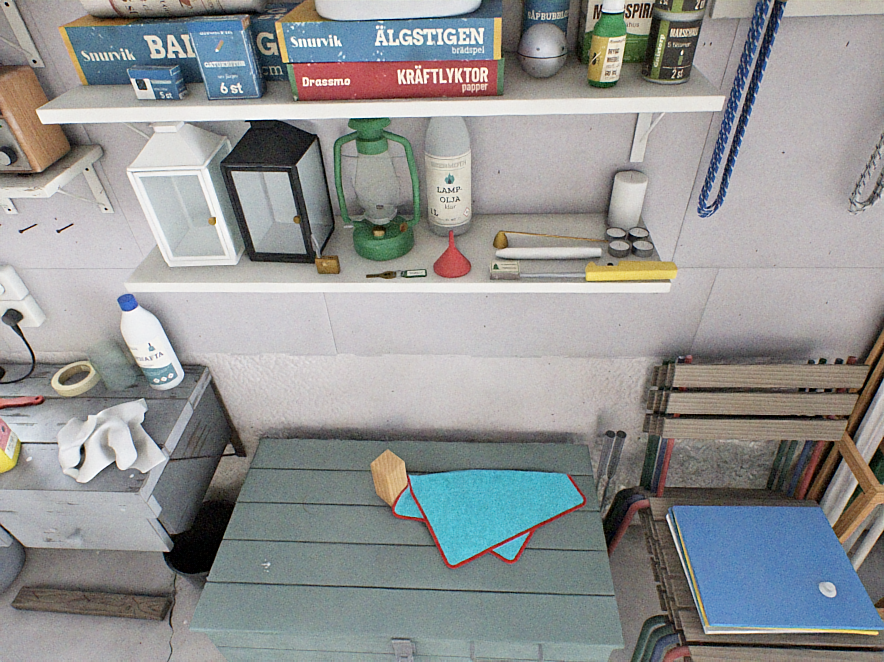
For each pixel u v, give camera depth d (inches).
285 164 35.52
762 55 34.69
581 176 42.87
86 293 53.17
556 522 52.65
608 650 46.40
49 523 51.95
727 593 44.34
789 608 43.30
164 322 55.12
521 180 43.33
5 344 58.40
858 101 38.24
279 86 33.17
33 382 57.52
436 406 61.44
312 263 40.47
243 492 56.43
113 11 32.93
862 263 46.67
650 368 56.11
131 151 43.40
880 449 53.57
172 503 53.05
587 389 58.60
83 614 68.49
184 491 55.21
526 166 42.56
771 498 54.66
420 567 49.77
